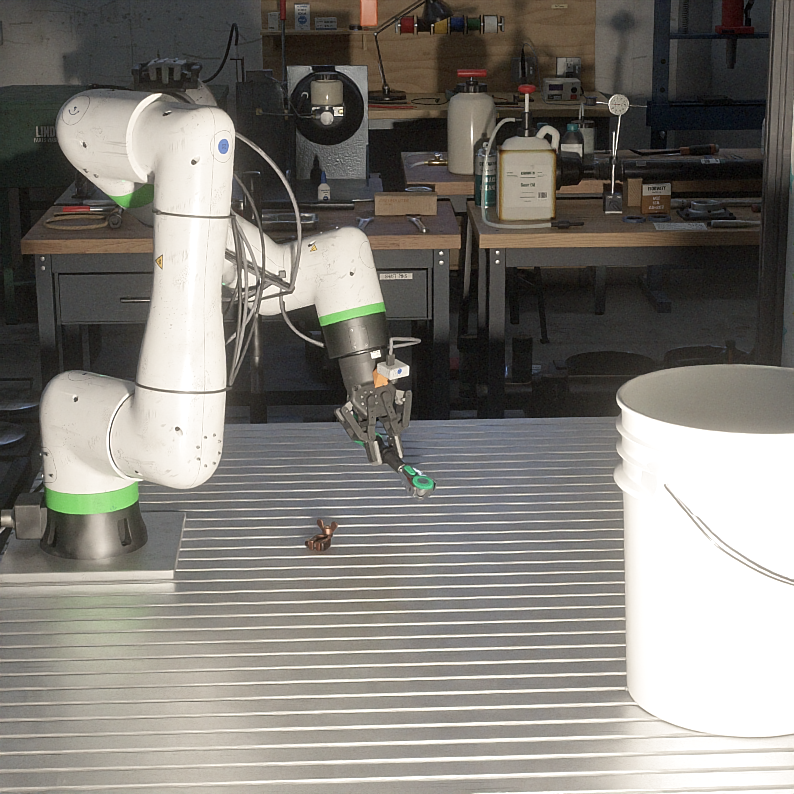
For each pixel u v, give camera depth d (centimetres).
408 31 799.3
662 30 778.3
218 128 244.4
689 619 208.7
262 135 598.3
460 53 812.2
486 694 222.8
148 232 512.6
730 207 544.5
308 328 614.6
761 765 204.3
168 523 278.5
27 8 803.6
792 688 209.4
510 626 243.0
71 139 254.9
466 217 721.5
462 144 572.8
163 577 260.0
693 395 227.4
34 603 252.0
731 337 745.8
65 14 804.7
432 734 212.4
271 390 579.0
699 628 208.3
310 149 599.5
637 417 207.1
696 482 202.9
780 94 320.7
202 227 245.9
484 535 276.8
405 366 279.0
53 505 264.6
